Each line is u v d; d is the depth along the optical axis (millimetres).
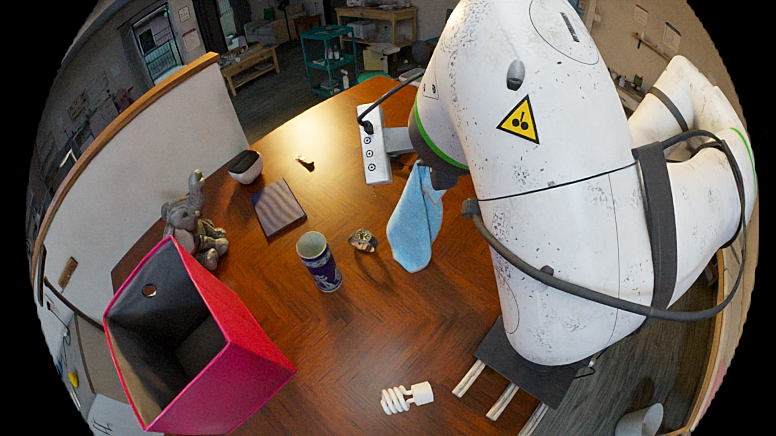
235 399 358
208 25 3855
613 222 89
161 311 428
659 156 81
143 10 2228
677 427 490
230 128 948
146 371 312
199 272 422
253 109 2728
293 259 681
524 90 96
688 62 152
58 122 1502
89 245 553
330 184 834
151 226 758
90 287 583
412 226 567
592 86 85
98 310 638
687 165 106
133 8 1932
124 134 562
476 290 620
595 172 89
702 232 79
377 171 287
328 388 492
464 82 118
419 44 3229
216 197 825
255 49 3046
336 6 4090
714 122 130
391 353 540
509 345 511
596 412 911
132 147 615
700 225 80
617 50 1616
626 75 1715
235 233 733
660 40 1093
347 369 519
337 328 575
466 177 839
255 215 771
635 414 717
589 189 91
